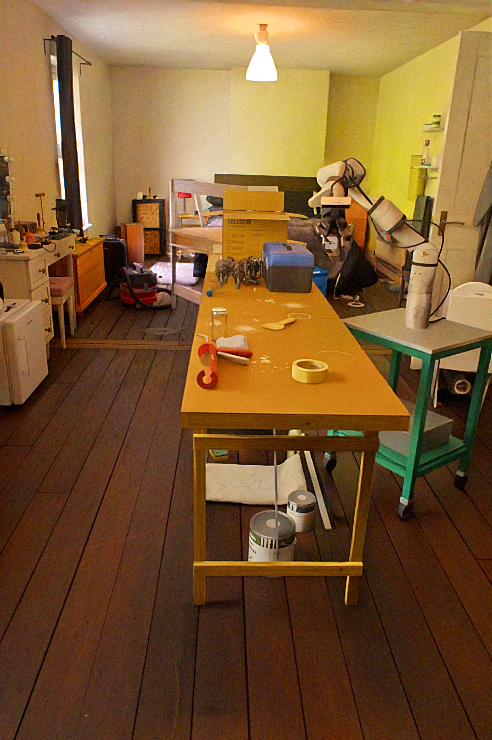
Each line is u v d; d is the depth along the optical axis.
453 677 1.519
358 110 7.768
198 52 6.363
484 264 3.414
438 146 5.515
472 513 2.251
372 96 7.712
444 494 2.375
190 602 1.746
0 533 2.031
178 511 2.195
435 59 5.639
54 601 1.729
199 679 1.488
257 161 7.609
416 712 1.418
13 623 1.643
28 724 1.353
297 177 7.627
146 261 7.522
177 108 7.676
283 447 1.528
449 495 2.369
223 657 1.556
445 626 1.689
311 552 1.990
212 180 8.024
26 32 4.384
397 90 6.878
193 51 6.316
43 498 2.246
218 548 1.993
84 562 1.900
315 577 1.870
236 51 6.227
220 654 1.565
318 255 5.936
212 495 2.228
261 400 1.404
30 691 1.436
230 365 1.638
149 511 2.188
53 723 1.358
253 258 2.831
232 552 1.975
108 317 4.821
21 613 1.680
